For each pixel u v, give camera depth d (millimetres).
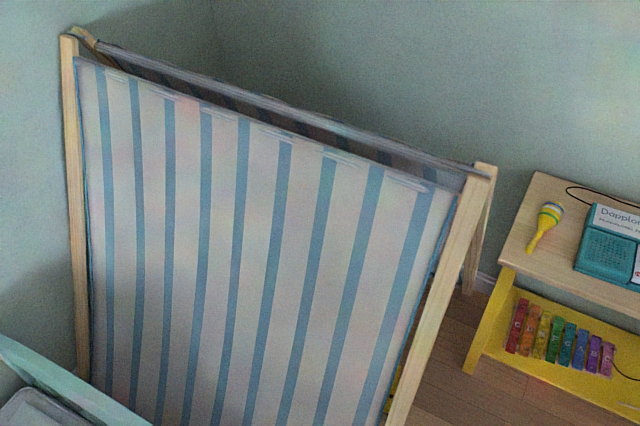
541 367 1542
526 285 1763
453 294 1884
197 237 1207
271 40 1572
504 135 1400
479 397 1648
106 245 1346
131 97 1113
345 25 1408
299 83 1637
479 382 1678
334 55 1495
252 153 1025
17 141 1183
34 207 1288
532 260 1221
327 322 1114
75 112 1205
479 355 1589
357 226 980
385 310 1032
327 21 1427
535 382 1674
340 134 986
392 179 906
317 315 1124
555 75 1220
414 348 1012
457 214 877
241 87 1782
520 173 1460
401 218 934
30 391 1360
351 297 1055
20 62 1122
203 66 1665
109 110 1161
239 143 1030
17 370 1358
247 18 1559
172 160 1138
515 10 1164
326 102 1636
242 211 1105
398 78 1442
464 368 1684
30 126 1198
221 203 1131
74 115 1207
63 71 1172
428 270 944
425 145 1559
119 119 1162
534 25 1166
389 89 1482
